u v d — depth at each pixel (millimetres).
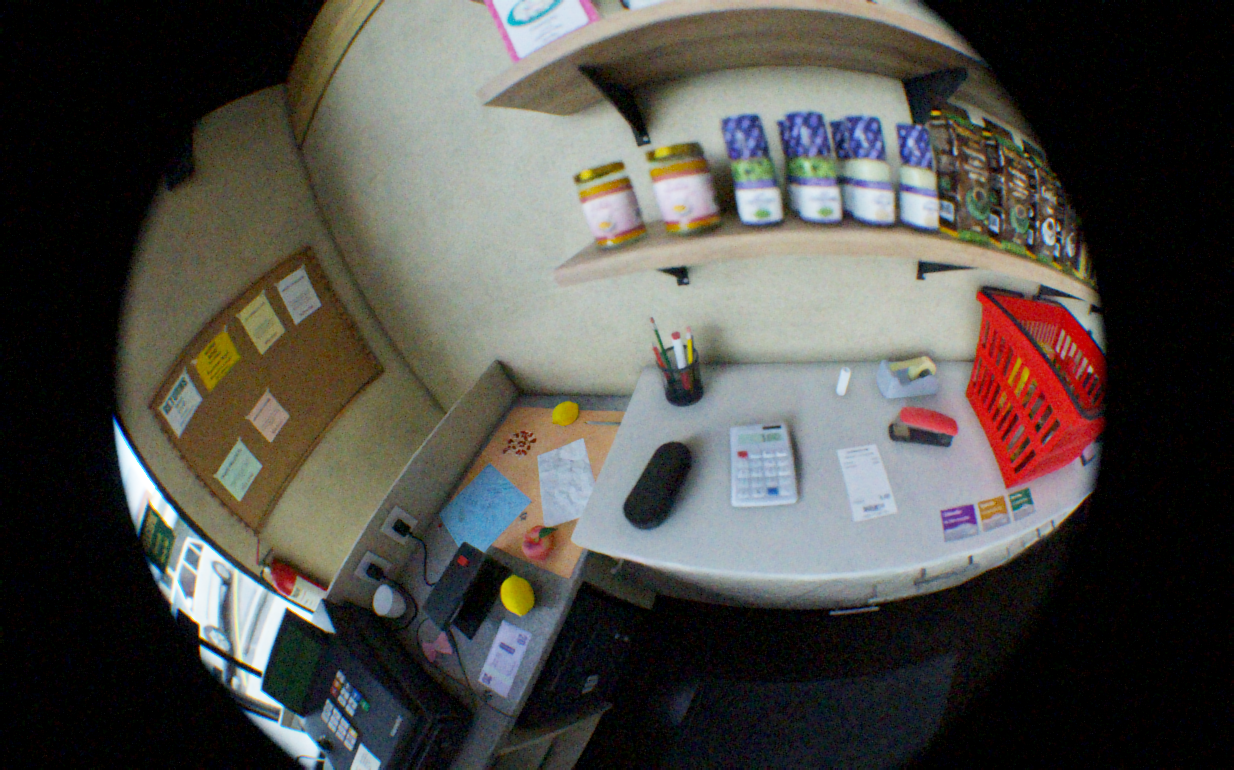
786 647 596
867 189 165
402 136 416
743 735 345
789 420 444
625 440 541
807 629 615
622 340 679
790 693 426
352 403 917
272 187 380
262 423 517
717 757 289
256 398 498
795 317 483
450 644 346
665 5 87
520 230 555
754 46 140
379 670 197
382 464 1043
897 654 301
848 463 335
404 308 903
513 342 818
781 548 292
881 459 309
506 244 591
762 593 484
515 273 642
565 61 165
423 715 148
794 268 422
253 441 468
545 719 334
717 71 231
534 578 454
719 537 340
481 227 574
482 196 515
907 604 438
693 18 97
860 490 294
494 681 280
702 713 485
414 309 883
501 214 538
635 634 846
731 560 308
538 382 909
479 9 159
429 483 644
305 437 700
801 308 465
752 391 528
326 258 751
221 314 317
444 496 682
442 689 249
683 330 603
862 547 235
